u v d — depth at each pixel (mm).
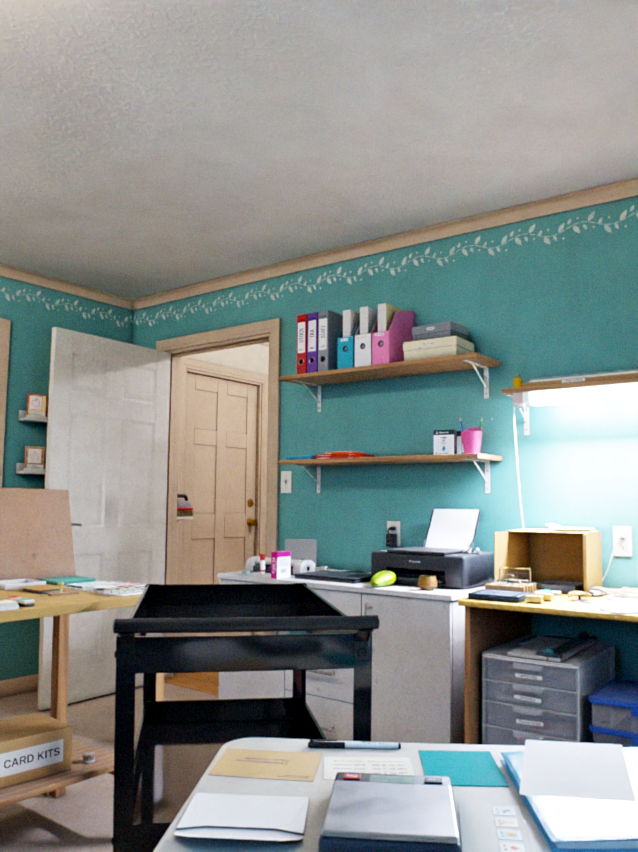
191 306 4459
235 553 5511
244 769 1008
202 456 5291
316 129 2531
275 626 1309
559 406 3028
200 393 5308
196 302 4435
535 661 2429
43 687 3666
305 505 3795
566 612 2298
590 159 2713
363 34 1995
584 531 2731
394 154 2710
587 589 2667
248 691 3210
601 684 2583
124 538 4156
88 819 2418
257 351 5779
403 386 3497
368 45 2045
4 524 2522
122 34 1995
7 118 2445
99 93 2298
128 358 4248
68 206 3212
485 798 912
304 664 1366
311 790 938
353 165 2806
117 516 4123
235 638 1350
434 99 2325
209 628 1291
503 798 911
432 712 2664
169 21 1940
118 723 1300
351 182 2959
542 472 3048
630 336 2875
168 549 4471
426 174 2875
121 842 1280
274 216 3327
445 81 2220
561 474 2999
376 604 2851
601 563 2827
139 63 2136
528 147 2633
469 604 2502
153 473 4365
